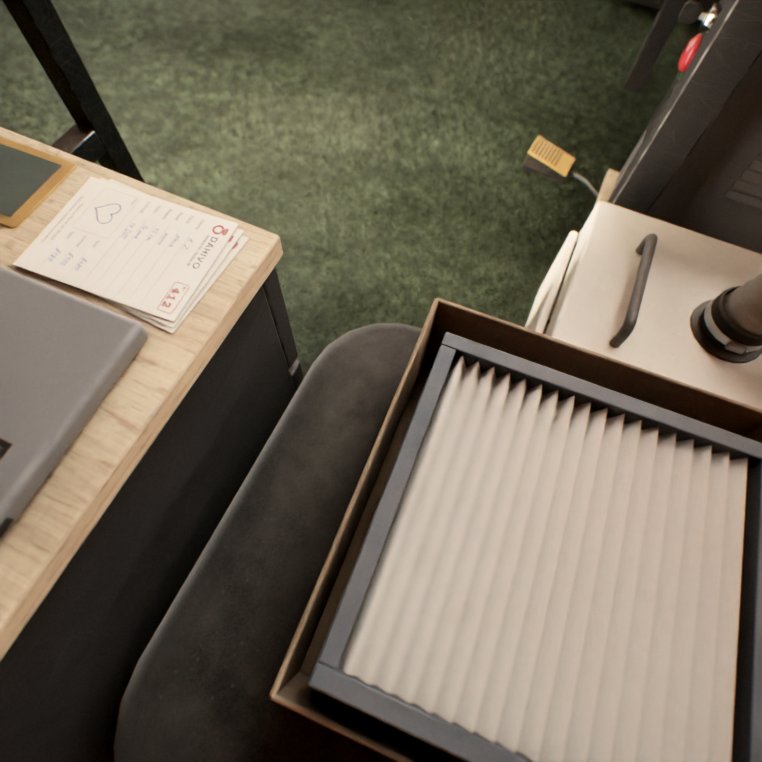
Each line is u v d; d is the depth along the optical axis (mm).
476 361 298
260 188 1143
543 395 301
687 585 249
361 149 1210
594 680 226
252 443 407
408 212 1118
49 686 263
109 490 236
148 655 338
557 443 280
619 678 226
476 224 1104
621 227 595
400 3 1491
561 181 1167
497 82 1337
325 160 1185
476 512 266
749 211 668
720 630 242
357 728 236
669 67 1390
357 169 1185
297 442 397
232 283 280
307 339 968
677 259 575
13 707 240
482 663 230
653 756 214
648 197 638
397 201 1142
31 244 285
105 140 593
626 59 1388
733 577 249
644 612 242
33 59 1327
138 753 307
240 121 1250
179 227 293
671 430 280
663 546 261
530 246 1083
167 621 348
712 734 223
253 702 317
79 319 249
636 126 1270
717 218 696
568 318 536
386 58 1378
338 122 1257
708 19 621
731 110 579
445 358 292
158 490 289
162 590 353
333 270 1047
